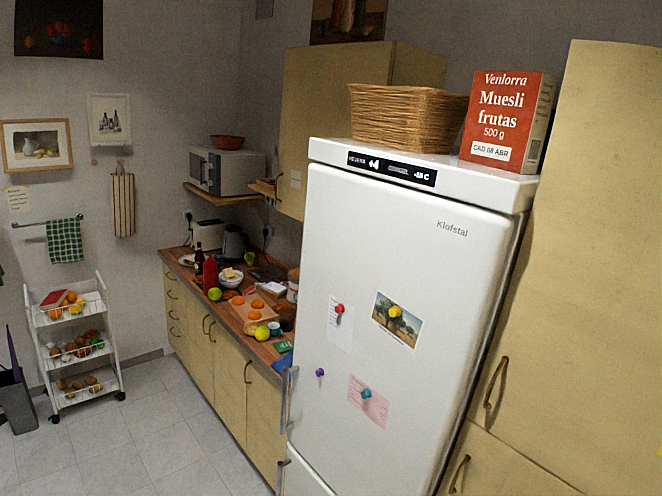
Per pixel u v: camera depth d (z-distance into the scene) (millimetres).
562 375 659
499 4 1143
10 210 1842
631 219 539
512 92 714
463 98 884
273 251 2476
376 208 860
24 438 1906
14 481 1631
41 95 1772
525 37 1105
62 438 1973
